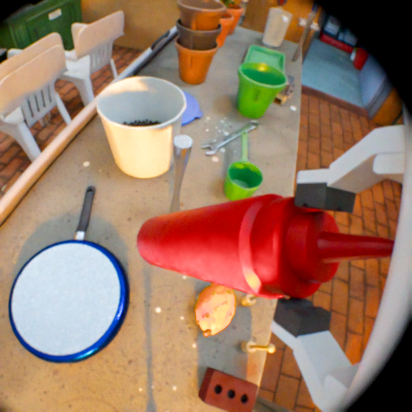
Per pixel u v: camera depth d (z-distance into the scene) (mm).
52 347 352
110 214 513
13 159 1617
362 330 1134
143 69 833
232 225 110
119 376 361
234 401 309
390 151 54
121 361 372
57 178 556
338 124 2054
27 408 320
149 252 207
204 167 597
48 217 501
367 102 2215
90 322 375
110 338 373
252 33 1105
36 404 326
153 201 537
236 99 762
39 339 356
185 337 397
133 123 592
